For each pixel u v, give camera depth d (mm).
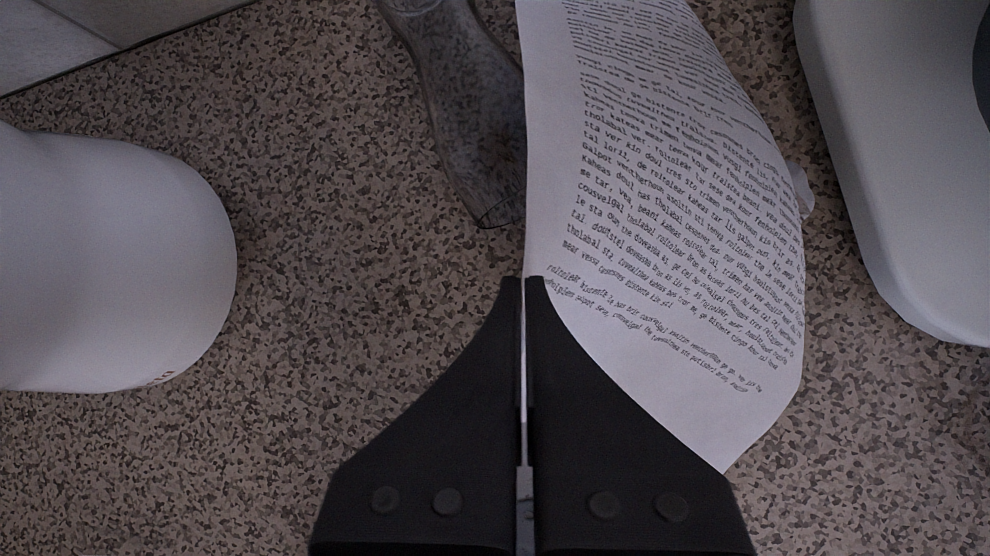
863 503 267
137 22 315
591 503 73
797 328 232
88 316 229
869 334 269
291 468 313
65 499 335
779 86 278
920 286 235
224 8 323
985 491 259
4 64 319
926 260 235
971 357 261
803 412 272
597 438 84
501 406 92
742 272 203
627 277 176
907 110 238
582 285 165
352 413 308
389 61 310
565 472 79
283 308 316
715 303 207
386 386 306
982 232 232
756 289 209
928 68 237
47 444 338
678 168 178
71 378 249
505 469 81
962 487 260
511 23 300
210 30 328
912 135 237
